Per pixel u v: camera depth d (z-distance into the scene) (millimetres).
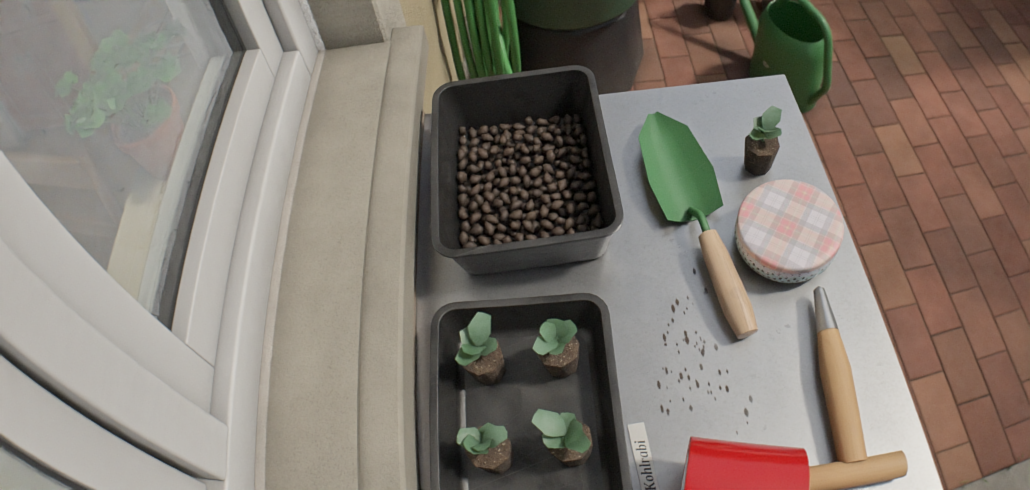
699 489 470
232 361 480
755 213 731
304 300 583
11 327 214
